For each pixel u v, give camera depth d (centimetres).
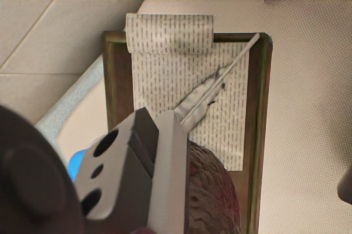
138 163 6.0
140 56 12.8
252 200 14.3
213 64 12.8
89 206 5.8
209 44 11.9
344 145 27.9
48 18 34.9
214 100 13.2
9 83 41.0
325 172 28.9
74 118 37.4
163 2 30.6
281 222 31.4
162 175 6.2
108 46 12.8
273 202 31.2
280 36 27.7
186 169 7.0
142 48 12.0
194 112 13.1
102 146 7.0
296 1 26.7
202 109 13.1
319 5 26.3
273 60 28.3
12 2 30.4
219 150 13.7
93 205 5.8
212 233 7.4
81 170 6.6
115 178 5.4
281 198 30.9
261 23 28.0
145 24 11.7
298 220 30.8
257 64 12.9
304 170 29.5
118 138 6.4
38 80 44.2
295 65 27.8
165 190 5.8
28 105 48.6
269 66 14.0
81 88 36.3
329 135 28.1
